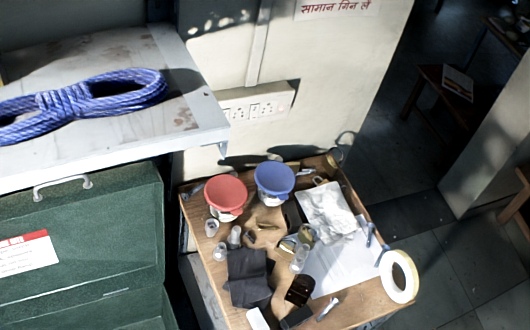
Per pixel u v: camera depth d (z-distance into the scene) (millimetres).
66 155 539
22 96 548
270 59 852
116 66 623
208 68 831
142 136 555
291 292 983
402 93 2627
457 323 1857
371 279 1006
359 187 2218
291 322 920
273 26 777
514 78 1475
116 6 655
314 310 967
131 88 600
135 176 879
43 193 857
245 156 1119
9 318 1153
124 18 680
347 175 2254
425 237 2083
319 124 1088
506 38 1830
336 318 958
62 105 540
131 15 679
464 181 2017
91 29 679
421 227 2112
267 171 1052
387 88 2638
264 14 735
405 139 2413
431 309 1892
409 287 898
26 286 1139
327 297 982
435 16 3272
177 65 627
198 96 594
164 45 651
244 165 1151
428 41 3014
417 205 2179
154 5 658
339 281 1001
